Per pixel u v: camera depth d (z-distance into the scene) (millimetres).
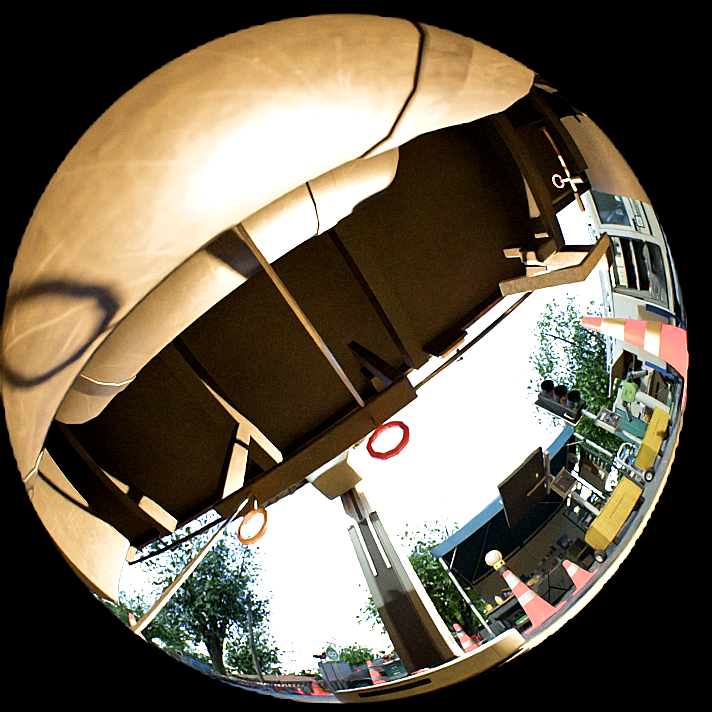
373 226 673
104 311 76
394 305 575
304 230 277
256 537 247
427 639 373
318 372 741
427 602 504
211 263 231
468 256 767
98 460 491
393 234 692
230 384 686
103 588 202
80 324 67
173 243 79
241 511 322
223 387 683
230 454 433
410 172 653
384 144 102
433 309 782
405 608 494
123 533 702
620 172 356
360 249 525
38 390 59
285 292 206
